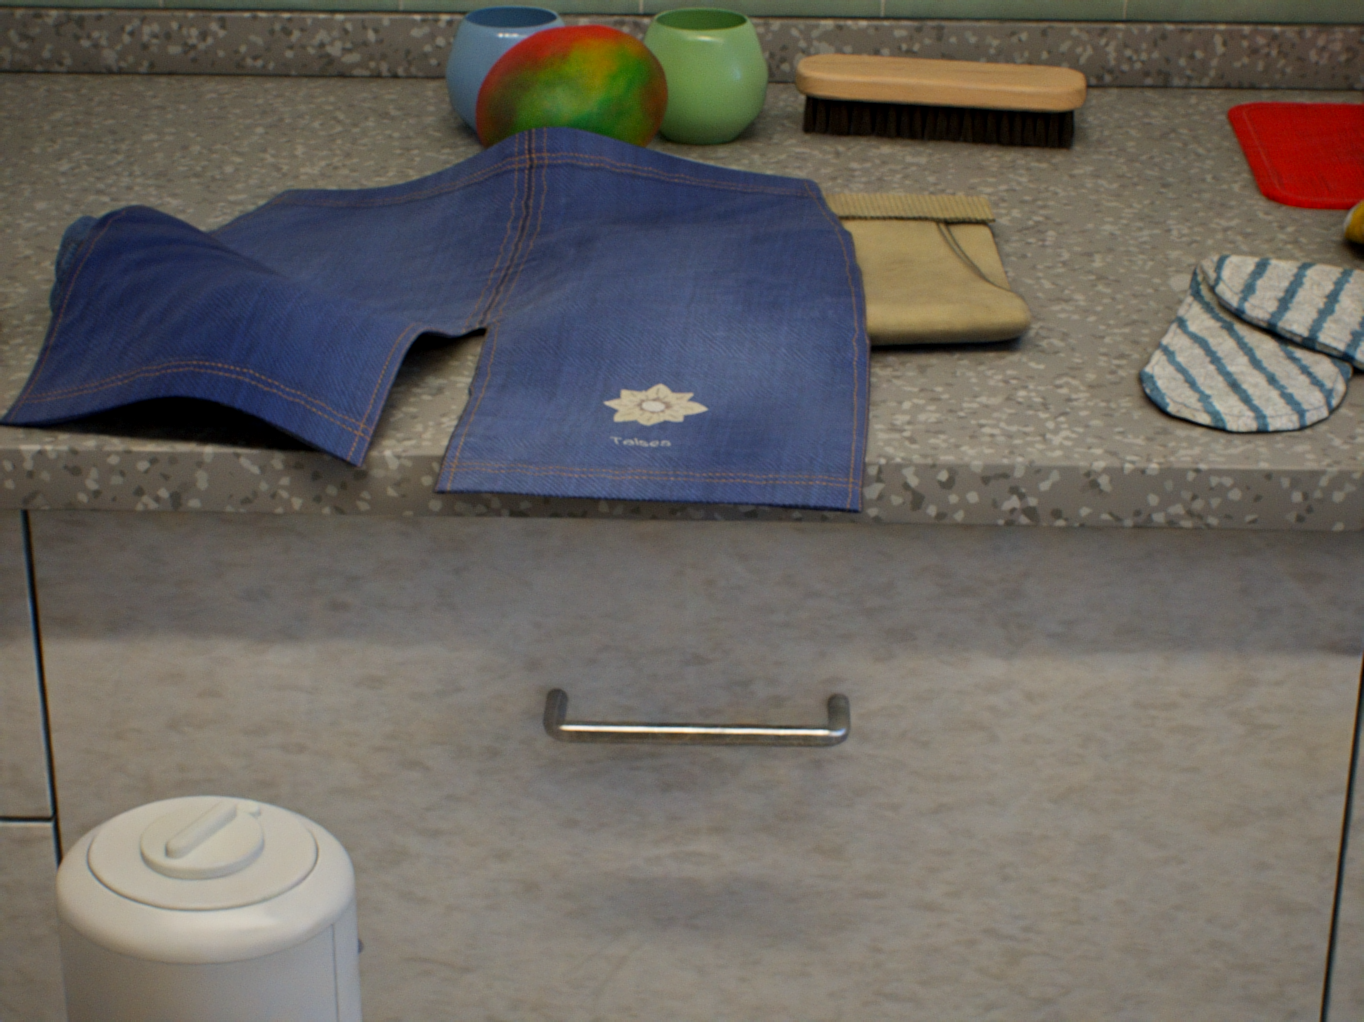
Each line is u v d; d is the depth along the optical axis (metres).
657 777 1.282
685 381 1.256
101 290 1.264
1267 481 1.188
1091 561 1.232
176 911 1.051
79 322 1.254
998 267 1.390
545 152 1.457
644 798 1.286
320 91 1.717
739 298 1.307
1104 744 1.269
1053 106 1.599
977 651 1.251
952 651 1.251
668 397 1.244
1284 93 1.727
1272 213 1.506
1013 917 1.308
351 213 1.484
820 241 1.383
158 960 1.046
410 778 1.285
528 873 1.305
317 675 1.265
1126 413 1.240
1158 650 1.249
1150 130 1.651
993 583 1.237
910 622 1.246
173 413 1.232
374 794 1.289
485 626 1.252
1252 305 1.308
